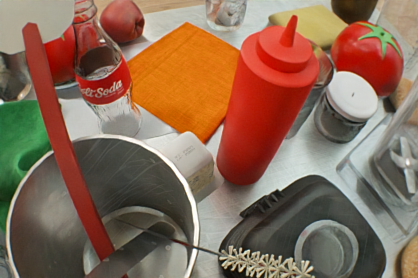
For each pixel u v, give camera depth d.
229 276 0.227
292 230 0.220
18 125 0.319
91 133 0.334
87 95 0.249
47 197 0.188
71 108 0.352
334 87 0.294
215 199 0.298
